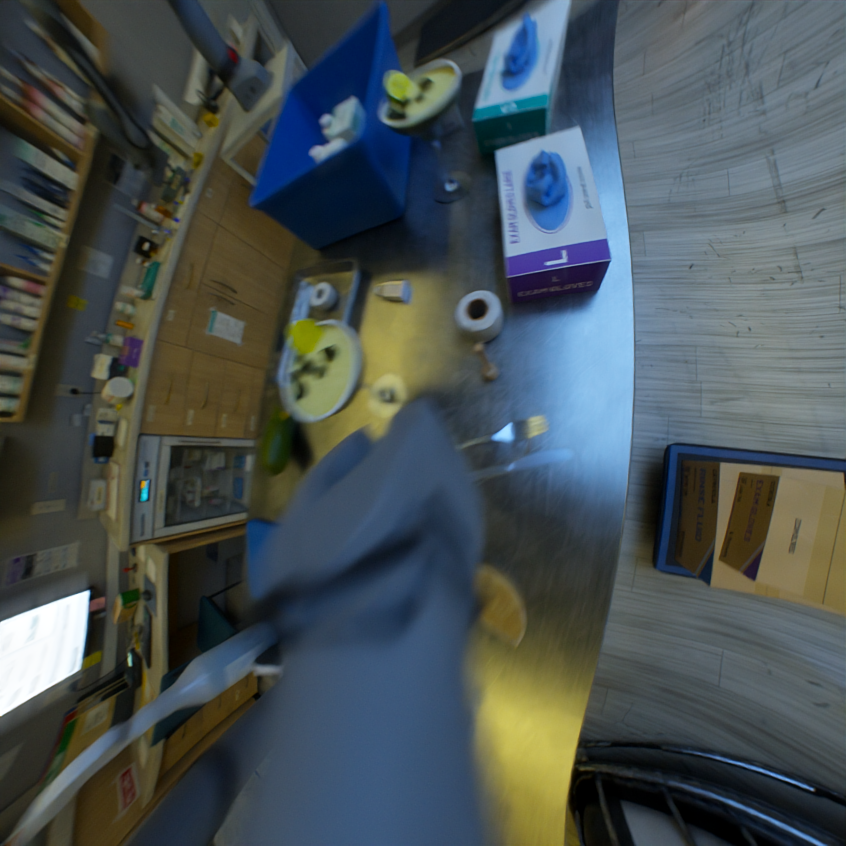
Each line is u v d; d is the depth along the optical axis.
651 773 0.715
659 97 1.001
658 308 0.969
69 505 1.149
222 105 1.207
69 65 0.963
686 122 0.945
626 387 0.295
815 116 0.790
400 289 0.436
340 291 0.522
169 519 1.244
